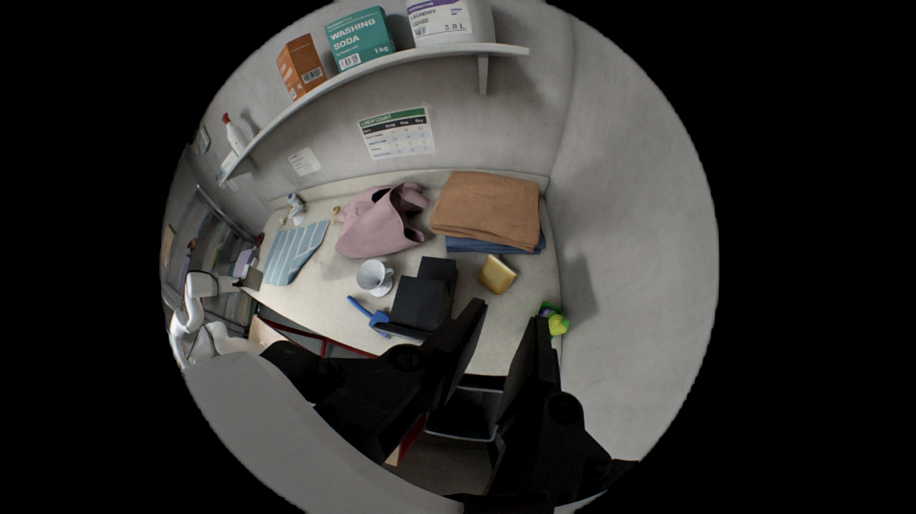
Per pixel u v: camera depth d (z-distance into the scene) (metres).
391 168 0.705
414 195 0.603
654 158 0.093
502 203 0.500
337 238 0.716
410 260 0.611
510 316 0.484
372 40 0.167
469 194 0.546
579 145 0.327
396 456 0.341
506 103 0.384
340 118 0.470
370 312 0.509
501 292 0.488
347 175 0.751
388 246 0.543
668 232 0.099
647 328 0.130
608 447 0.081
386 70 0.315
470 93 0.379
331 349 1.362
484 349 0.454
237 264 0.695
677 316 0.070
